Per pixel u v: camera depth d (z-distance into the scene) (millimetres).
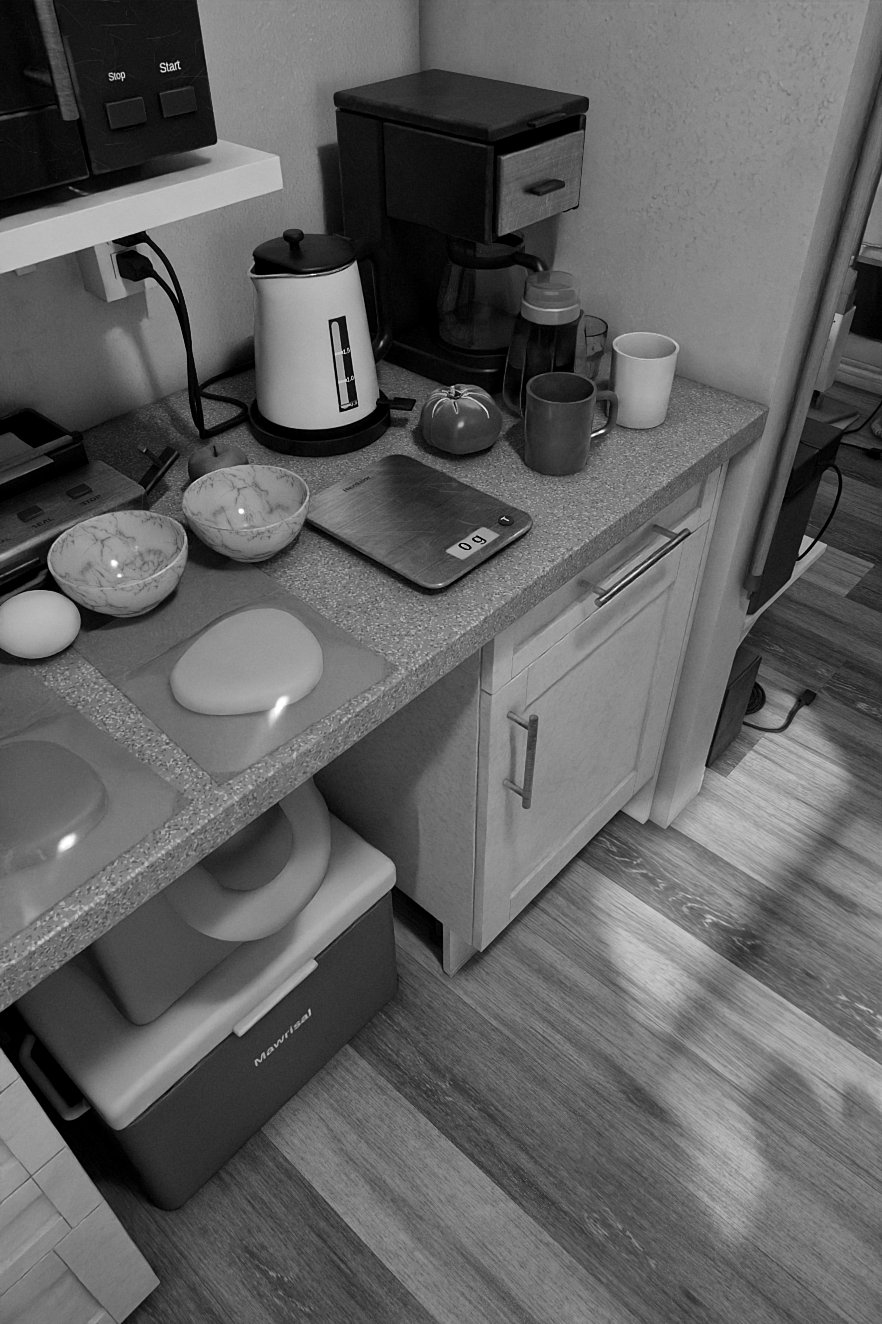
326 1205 1373
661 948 1676
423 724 1261
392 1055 1536
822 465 1489
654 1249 1328
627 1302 1282
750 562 1473
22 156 630
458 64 1319
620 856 1822
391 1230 1348
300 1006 1361
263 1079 1379
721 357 1271
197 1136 1306
